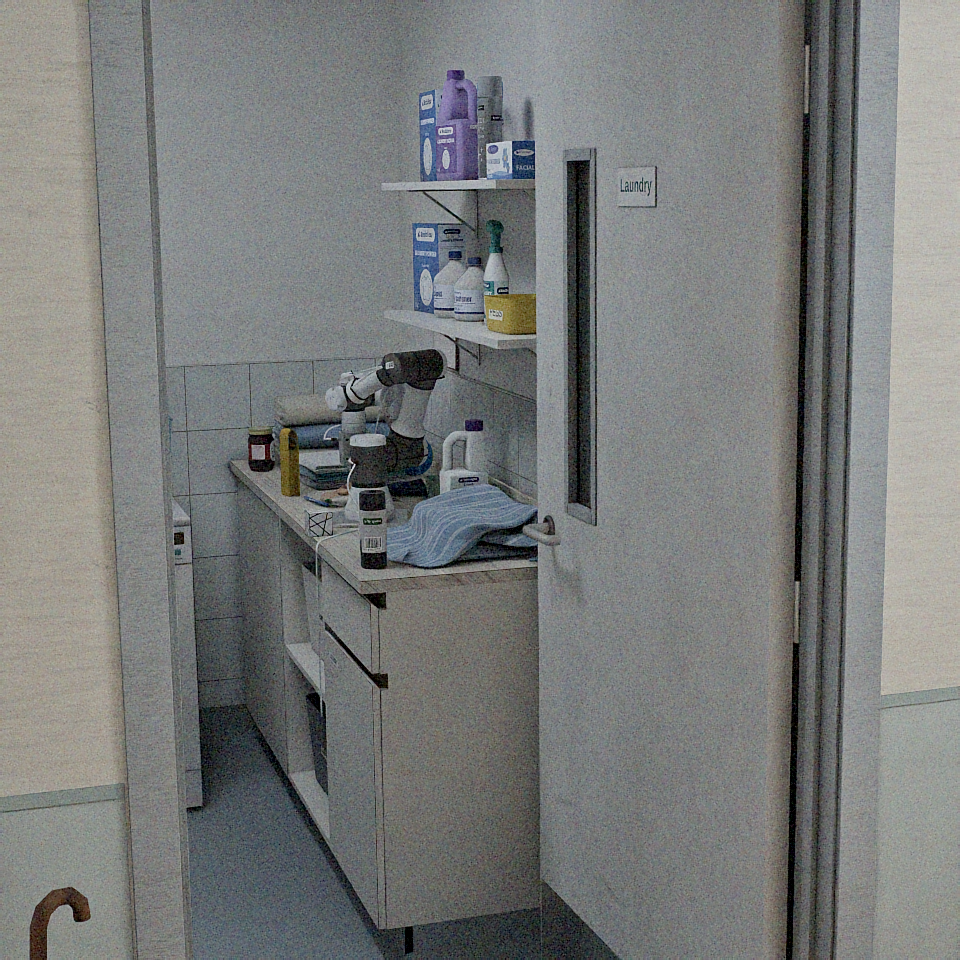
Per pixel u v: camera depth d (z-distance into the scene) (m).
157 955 2.270
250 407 5.155
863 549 2.503
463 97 4.108
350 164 5.131
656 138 2.891
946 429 2.527
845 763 2.554
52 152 2.075
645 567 3.057
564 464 3.384
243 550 5.152
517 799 3.739
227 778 4.949
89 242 2.106
